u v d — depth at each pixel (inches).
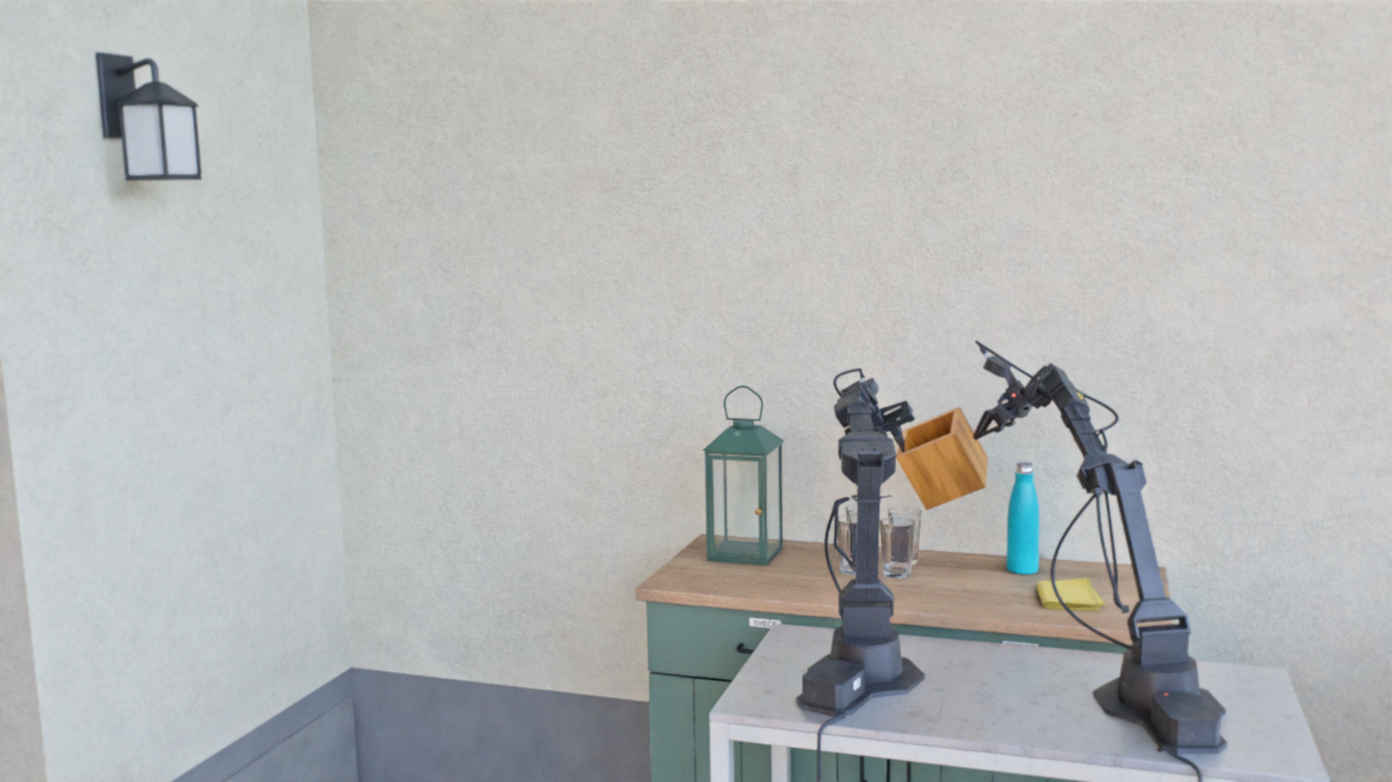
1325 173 104.17
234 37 120.86
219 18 118.76
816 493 122.49
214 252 119.15
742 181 119.86
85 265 104.22
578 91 123.62
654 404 126.37
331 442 138.16
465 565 136.33
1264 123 105.01
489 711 138.34
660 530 128.37
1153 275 109.64
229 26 120.13
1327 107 103.36
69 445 103.22
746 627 107.59
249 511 125.27
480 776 140.07
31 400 99.43
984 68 111.32
